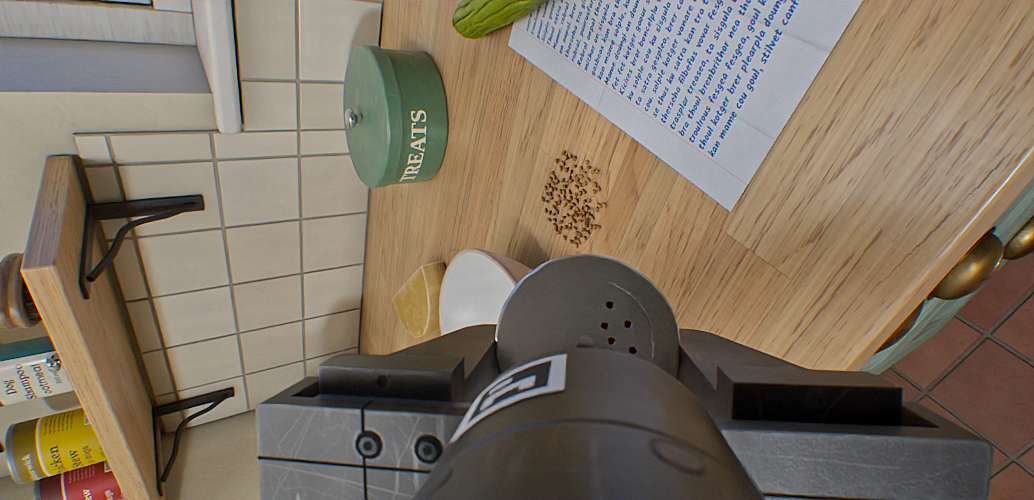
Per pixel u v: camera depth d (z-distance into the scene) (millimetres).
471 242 504
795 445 92
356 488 108
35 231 425
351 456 107
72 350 450
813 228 223
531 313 168
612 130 318
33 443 576
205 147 592
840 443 91
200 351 765
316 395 126
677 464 52
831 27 203
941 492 88
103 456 617
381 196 713
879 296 204
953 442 87
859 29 195
